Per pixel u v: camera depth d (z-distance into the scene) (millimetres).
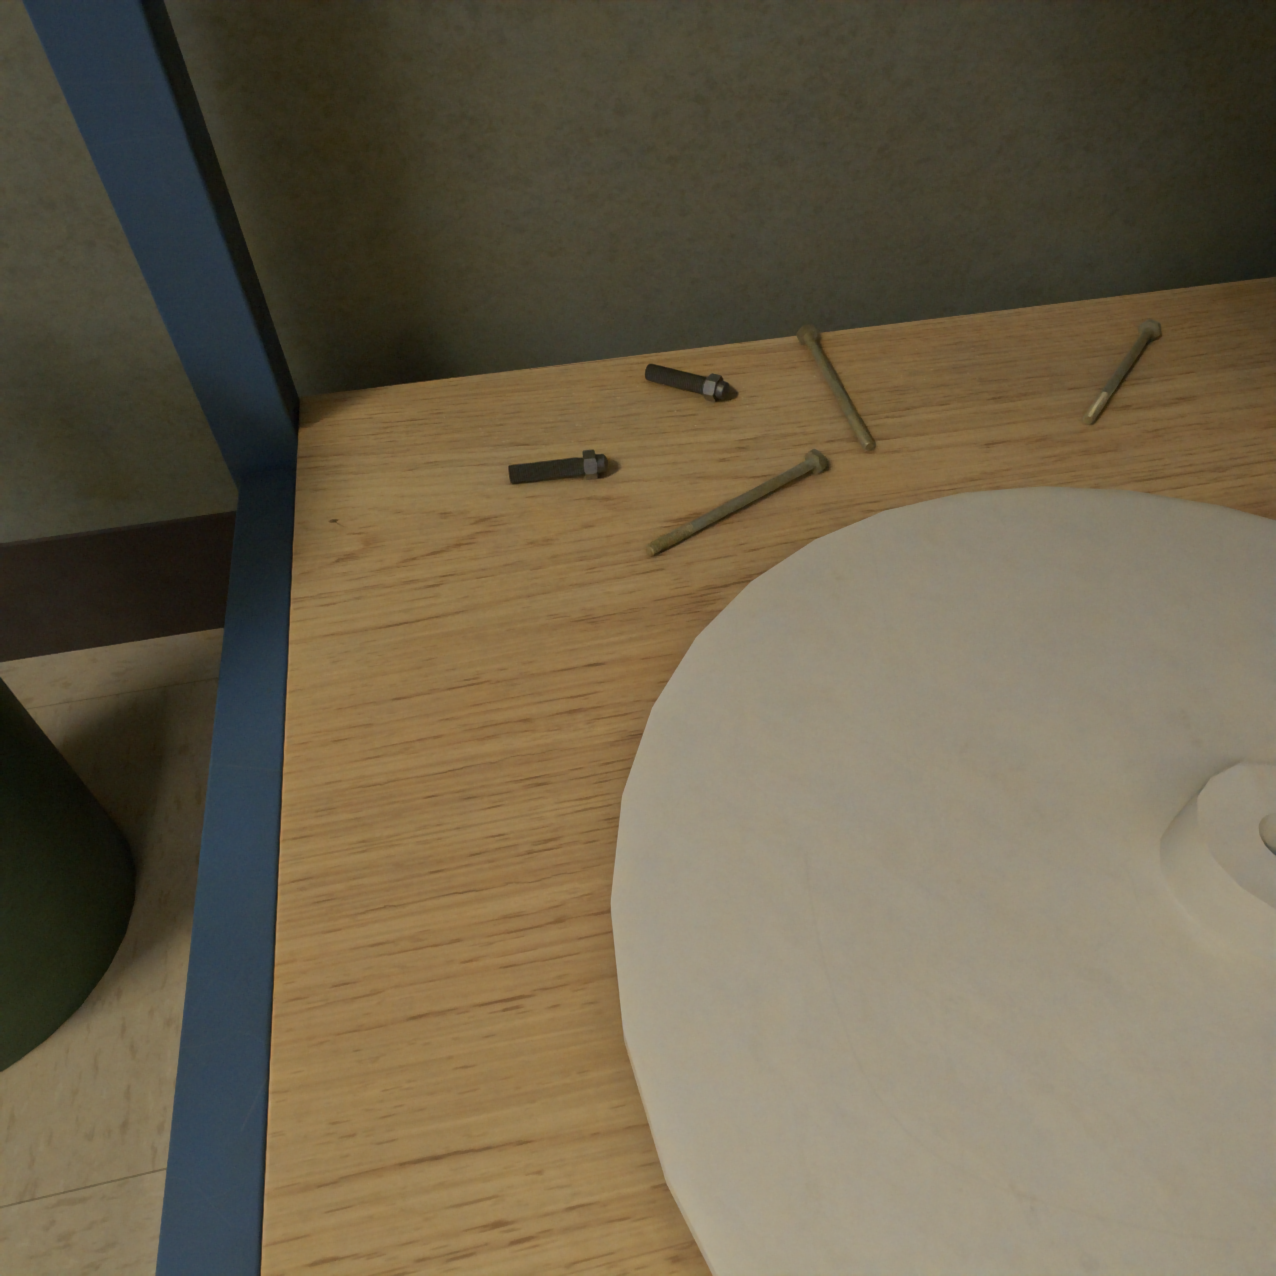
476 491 447
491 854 320
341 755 347
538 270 512
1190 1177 234
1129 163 541
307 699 364
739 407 492
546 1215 249
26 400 504
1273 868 260
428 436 476
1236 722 325
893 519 401
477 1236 246
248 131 430
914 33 462
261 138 434
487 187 473
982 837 296
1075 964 269
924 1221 229
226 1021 302
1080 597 367
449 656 379
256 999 307
